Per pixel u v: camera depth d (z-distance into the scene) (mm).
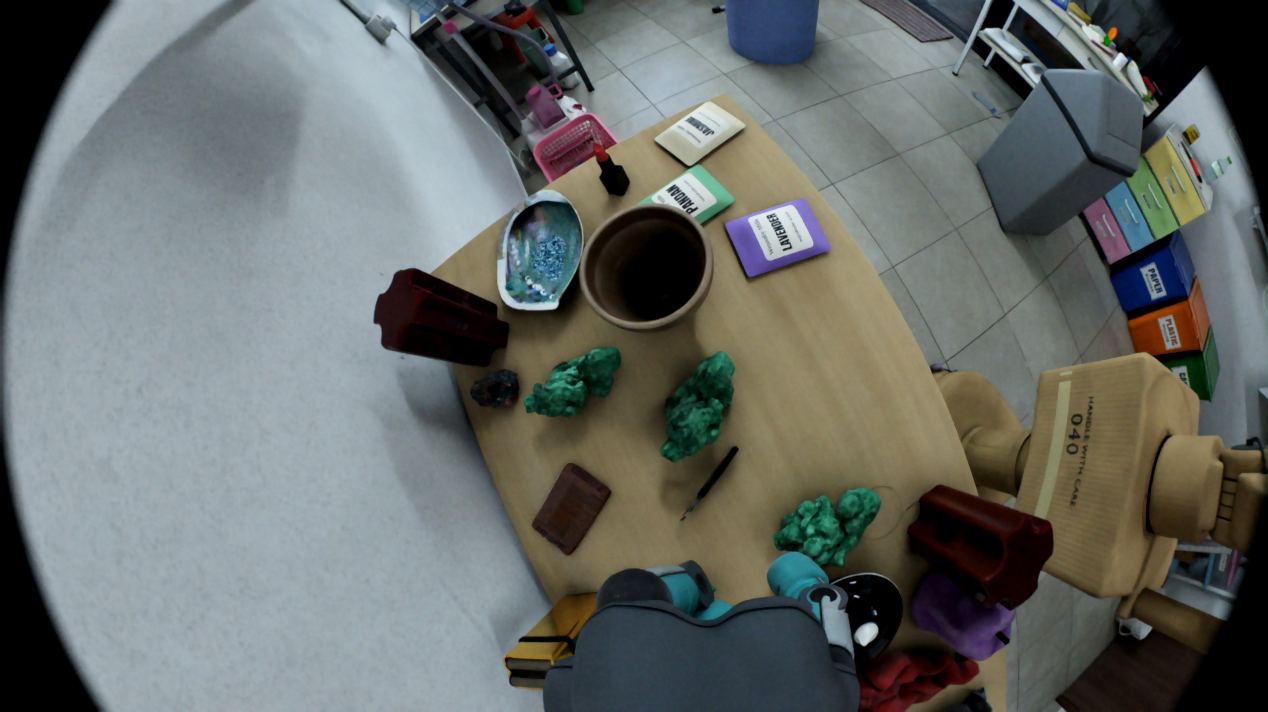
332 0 363
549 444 395
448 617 251
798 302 346
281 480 175
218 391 144
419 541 276
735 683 65
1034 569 129
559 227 419
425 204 575
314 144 311
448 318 321
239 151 182
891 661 243
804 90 1234
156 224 90
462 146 910
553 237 422
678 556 345
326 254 305
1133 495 135
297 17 253
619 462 373
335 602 165
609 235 311
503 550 375
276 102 235
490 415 419
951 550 202
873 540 295
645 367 378
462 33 1654
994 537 156
